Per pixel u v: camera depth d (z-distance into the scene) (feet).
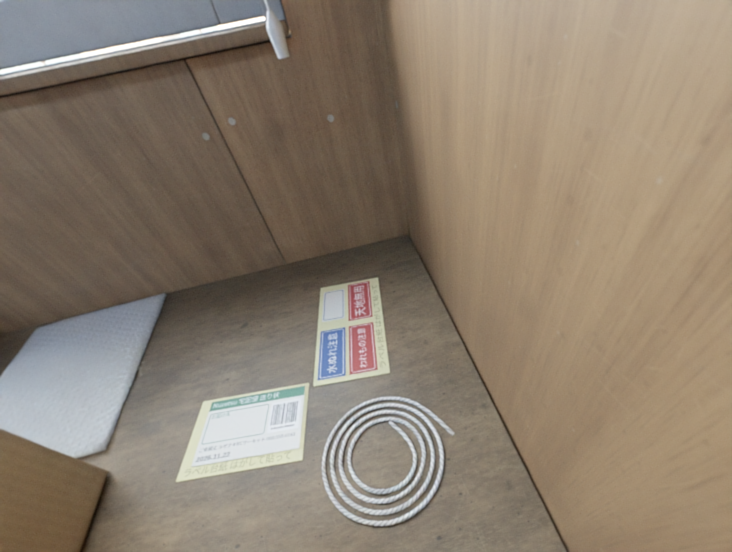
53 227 1.325
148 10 1.133
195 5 1.149
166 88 1.098
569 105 0.377
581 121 0.365
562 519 0.716
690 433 0.332
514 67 0.460
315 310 1.393
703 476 0.330
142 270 1.541
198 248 1.525
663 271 0.314
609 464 0.486
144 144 1.195
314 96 1.205
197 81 1.103
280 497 0.878
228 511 0.872
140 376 1.267
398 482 0.863
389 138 1.367
